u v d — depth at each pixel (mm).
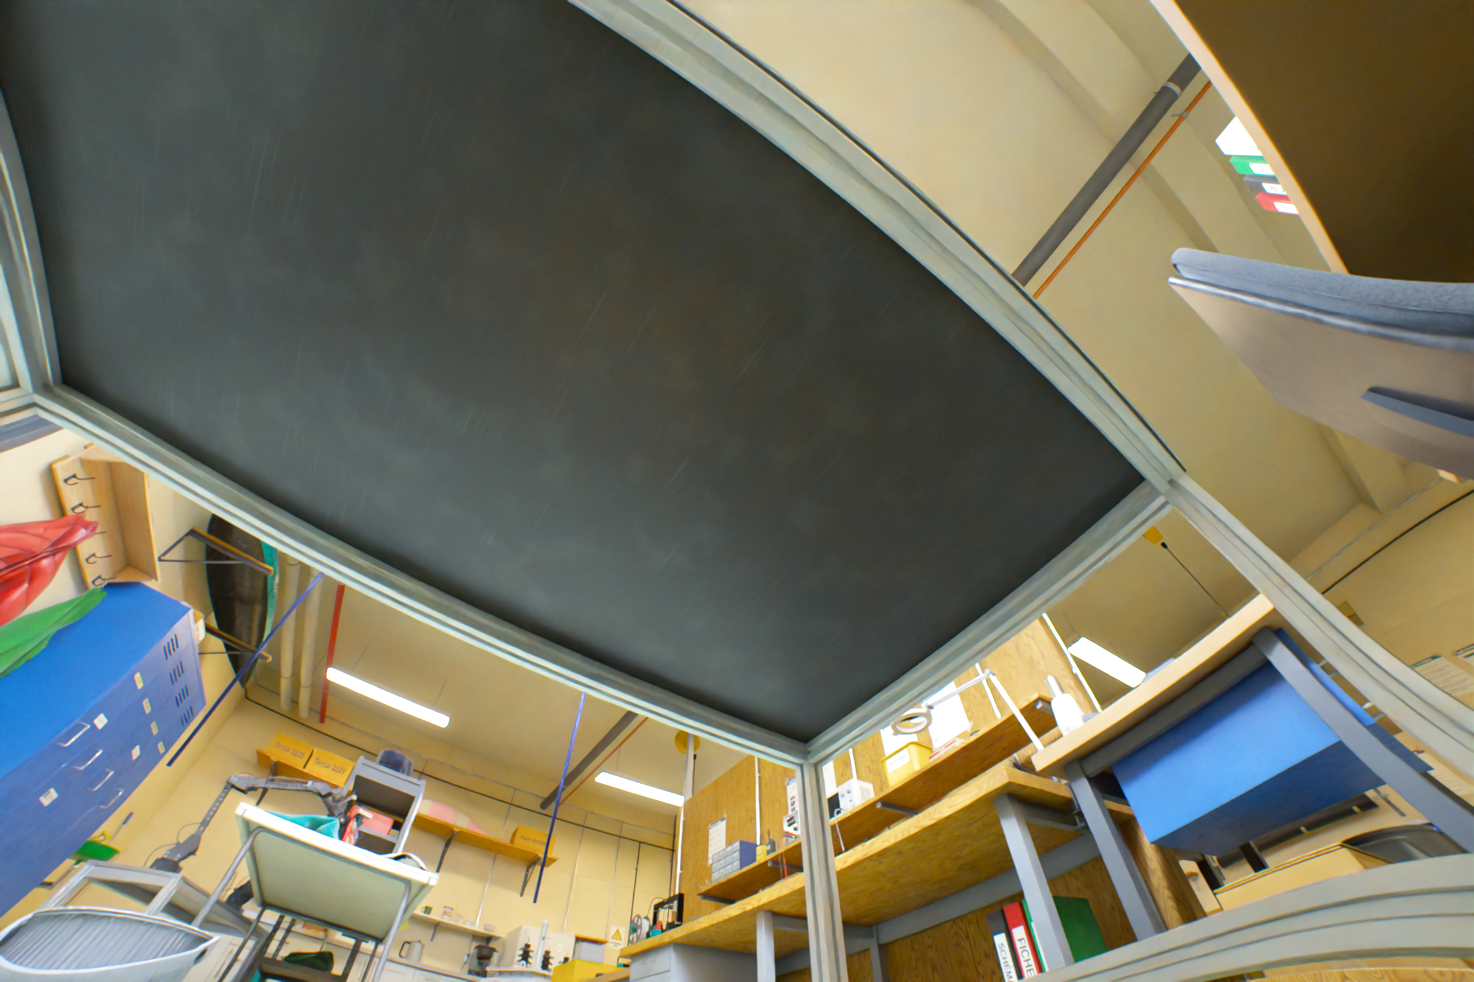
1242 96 425
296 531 698
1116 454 642
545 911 5031
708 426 625
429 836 4969
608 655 855
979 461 650
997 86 2416
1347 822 3089
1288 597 443
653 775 6084
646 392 602
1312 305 480
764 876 2577
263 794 4287
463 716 5485
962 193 2723
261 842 1645
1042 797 1275
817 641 833
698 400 607
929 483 668
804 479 665
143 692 2251
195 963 711
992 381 591
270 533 673
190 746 3892
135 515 2141
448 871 4814
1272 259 2603
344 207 483
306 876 1846
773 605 788
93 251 488
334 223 491
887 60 2379
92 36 384
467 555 739
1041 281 2971
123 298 520
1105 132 2465
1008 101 2453
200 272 509
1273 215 2651
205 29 384
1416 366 402
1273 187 1060
